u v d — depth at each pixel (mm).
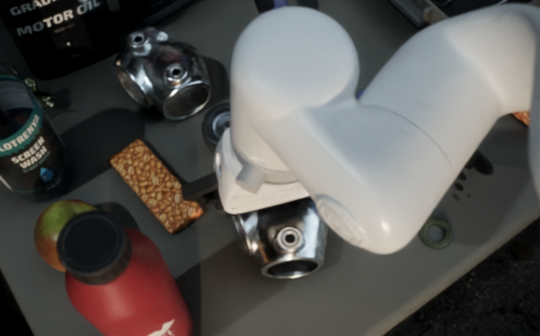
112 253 380
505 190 675
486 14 317
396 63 354
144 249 429
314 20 344
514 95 342
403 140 323
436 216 661
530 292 1384
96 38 728
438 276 630
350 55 341
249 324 610
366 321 610
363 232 330
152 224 661
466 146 340
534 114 219
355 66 343
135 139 710
